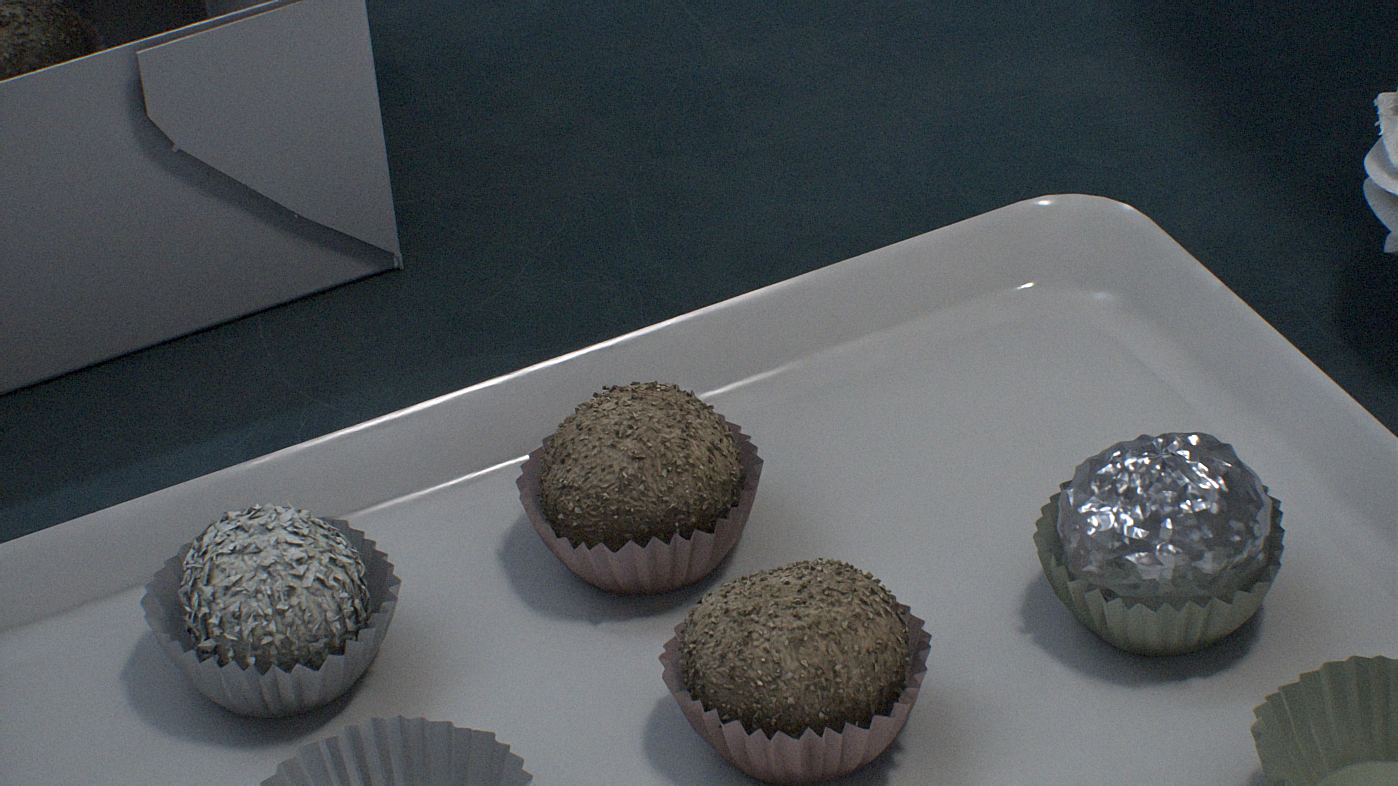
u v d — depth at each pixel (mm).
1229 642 582
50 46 715
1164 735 566
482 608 601
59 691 592
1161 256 650
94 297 659
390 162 715
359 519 621
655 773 567
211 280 668
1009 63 729
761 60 736
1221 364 635
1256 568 574
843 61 734
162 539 611
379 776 561
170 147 651
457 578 608
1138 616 570
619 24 751
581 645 592
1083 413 633
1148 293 652
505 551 613
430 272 684
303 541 578
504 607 601
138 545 609
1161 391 636
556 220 695
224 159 655
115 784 573
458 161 714
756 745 552
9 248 647
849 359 649
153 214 656
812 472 625
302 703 580
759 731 550
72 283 656
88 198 649
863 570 603
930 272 656
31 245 648
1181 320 644
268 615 571
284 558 574
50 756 579
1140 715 570
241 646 573
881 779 562
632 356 637
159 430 650
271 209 667
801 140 712
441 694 585
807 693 549
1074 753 564
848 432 633
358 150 667
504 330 668
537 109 727
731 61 737
